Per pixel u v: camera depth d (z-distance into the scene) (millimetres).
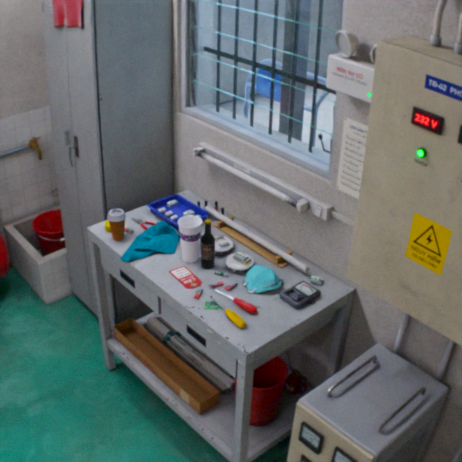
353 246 1897
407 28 1662
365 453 1714
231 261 2305
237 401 2067
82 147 2669
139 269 2297
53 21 2502
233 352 1970
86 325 3265
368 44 1797
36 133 3464
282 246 2456
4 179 3445
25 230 3648
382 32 1738
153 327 2901
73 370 2961
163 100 2671
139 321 2980
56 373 2934
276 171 2347
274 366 2446
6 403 2727
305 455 1969
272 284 2175
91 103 2464
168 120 2742
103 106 2472
